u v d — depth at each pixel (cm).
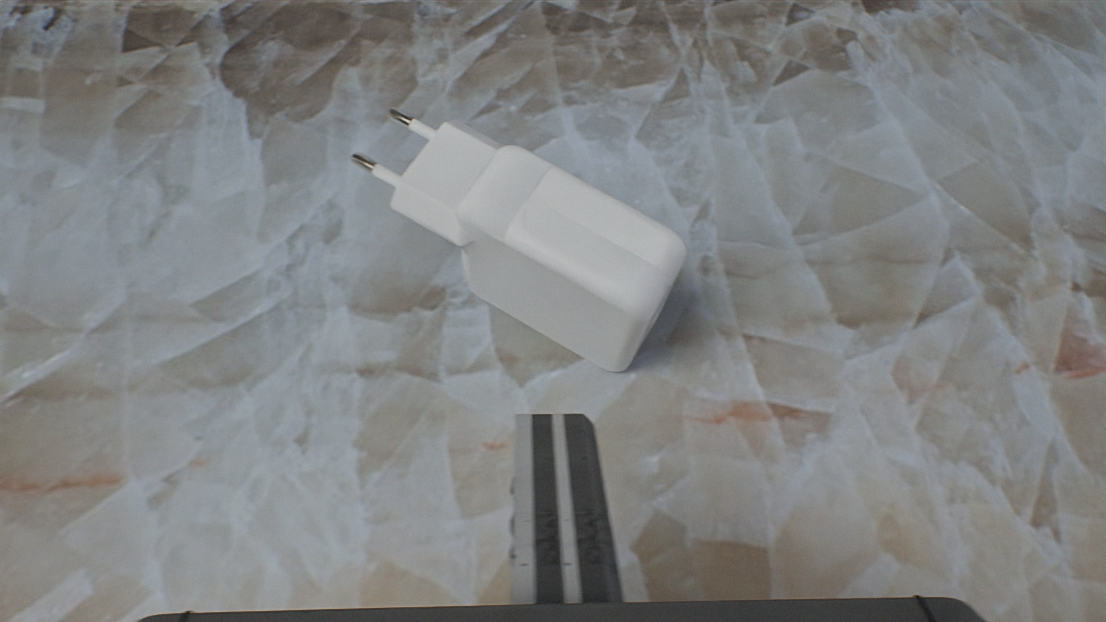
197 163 28.7
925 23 33.1
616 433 26.0
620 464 25.6
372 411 25.7
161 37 30.5
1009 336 28.1
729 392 26.7
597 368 26.8
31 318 26.2
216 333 26.4
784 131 30.7
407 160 29.2
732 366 27.1
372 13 31.6
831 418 26.6
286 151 29.1
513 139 29.9
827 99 31.4
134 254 27.2
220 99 29.7
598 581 10.6
